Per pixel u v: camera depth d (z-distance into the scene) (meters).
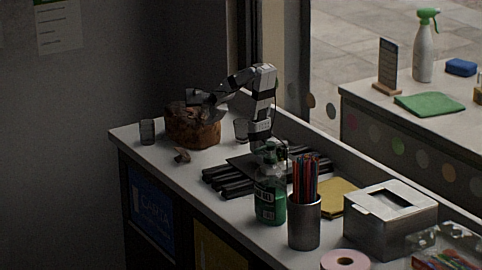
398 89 3.177
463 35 6.616
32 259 3.397
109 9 3.247
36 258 3.404
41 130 3.258
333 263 2.132
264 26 3.112
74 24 3.197
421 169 2.989
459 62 3.336
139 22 3.321
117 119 3.396
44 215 3.366
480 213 2.810
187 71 3.324
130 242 3.000
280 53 3.179
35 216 3.349
